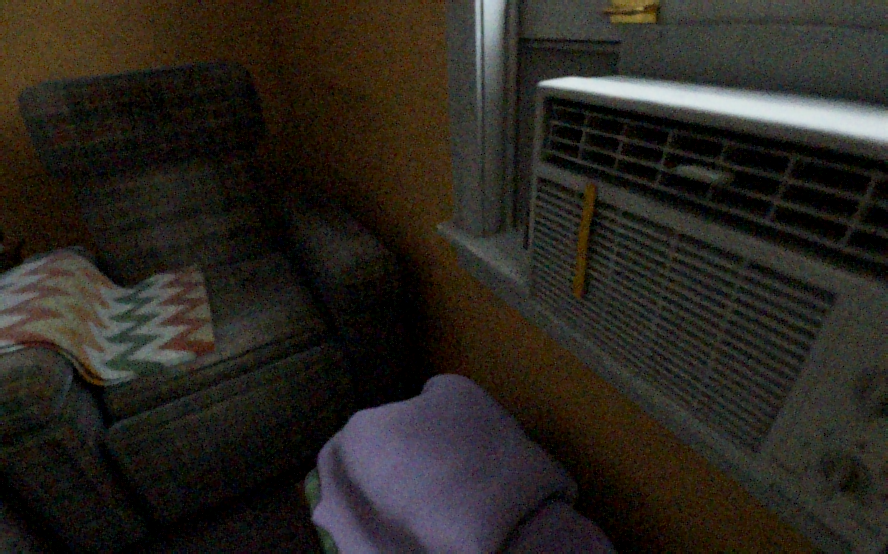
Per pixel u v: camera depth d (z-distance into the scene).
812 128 0.263
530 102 0.690
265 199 1.385
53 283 0.966
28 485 0.794
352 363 1.124
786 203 0.292
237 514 1.122
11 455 0.757
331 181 1.664
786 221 0.307
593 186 0.427
